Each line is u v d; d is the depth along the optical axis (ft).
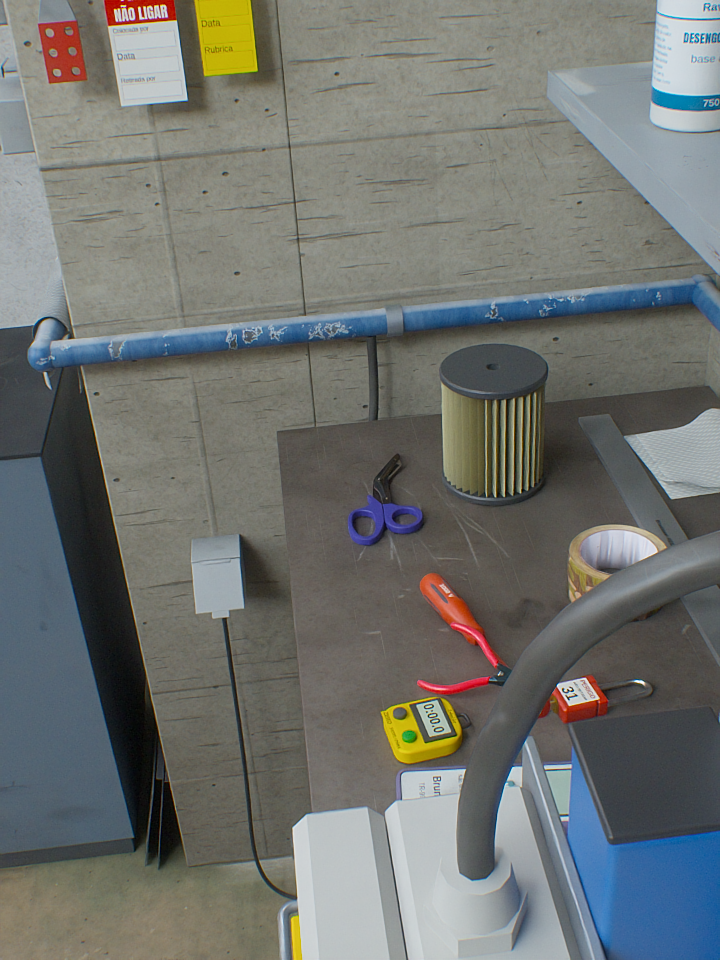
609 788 0.993
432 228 4.798
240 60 4.248
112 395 5.045
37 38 4.239
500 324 5.067
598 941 1.031
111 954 6.252
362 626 3.866
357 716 3.511
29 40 4.239
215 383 5.068
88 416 6.669
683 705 3.468
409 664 3.694
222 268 4.791
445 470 4.534
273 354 5.025
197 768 6.294
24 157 7.403
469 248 4.863
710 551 0.759
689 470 4.512
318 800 3.240
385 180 4.667
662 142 3.407
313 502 4.516
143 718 7.723
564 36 4.441
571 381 5.259
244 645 5.871
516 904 1.059
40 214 7.610
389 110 4.520
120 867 6.742
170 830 6.954
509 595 3.959
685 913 1.019
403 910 1.114
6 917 6.491
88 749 6.266
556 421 4.932
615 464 4.570
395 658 3.722
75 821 6.547
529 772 1.229
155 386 5.044
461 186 4.715
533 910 1.093
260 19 4.289
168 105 4.418
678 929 1.030
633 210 4.852
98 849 6.783
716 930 1.038
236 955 6.203
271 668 5.972
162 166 4.539
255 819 6.556
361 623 3.880
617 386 5.300
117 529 5.417
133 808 6.738
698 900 1.011
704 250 2.887
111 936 6.348
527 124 4.609
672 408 4.968
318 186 4.651
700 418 4.760
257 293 4.866
